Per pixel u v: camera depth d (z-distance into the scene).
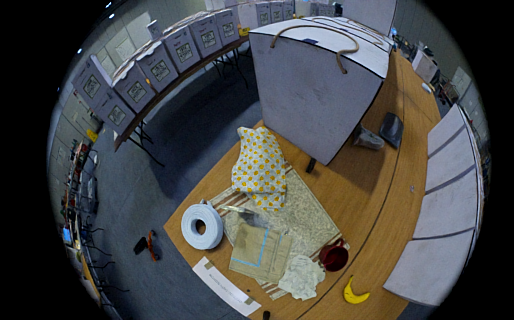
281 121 0.516
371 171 0.516
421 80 0.929
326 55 0.207
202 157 1.427
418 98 0.733
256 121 1.561
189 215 0.441
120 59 1.916
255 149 0.554
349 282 0.335
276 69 0.325
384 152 0.545
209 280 0.383
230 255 0.430
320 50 0.206
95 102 0.375
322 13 1.634
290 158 0.568
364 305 0.269
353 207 0.467
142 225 1.126
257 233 0.454
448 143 0.304
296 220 0.467
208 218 0.433
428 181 0.422
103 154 1.745
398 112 0.650
